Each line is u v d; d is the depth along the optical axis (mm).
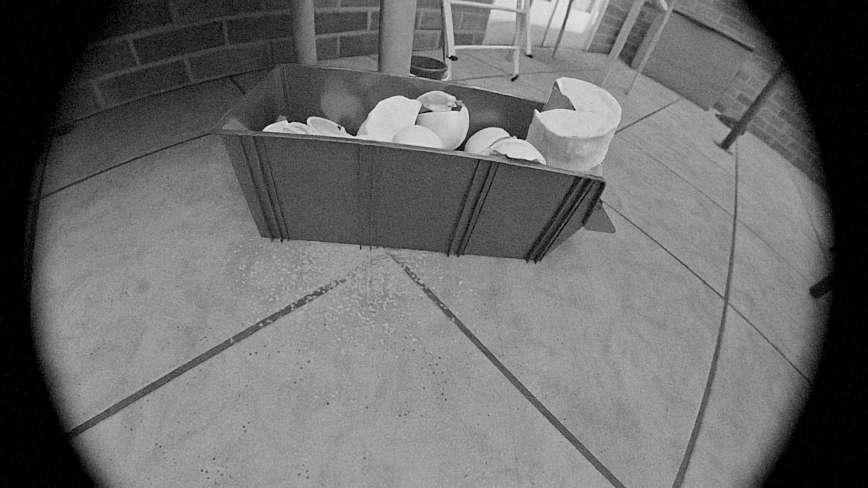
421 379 303
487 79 959
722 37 1443
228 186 433
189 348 275
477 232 386
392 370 304
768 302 493
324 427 257
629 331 387
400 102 404
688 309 435
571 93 337
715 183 836
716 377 356
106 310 274
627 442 287
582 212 360
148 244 341
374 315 341
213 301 313
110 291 289
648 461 275
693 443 293
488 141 432
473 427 280
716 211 700
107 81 496
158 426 221
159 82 583
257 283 339
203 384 255
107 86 502
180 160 455
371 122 371
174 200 396
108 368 239
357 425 263
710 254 555
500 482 249
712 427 305
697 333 405
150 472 196
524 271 425
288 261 367
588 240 496
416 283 382
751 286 514
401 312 349
